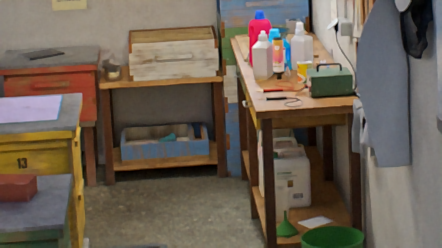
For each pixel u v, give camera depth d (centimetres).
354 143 555.9
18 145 523.4
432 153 441.6
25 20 774.6
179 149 754.7
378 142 480.4
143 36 762.4
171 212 701.0
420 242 470.9
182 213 698.7
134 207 711.5
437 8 422.9
